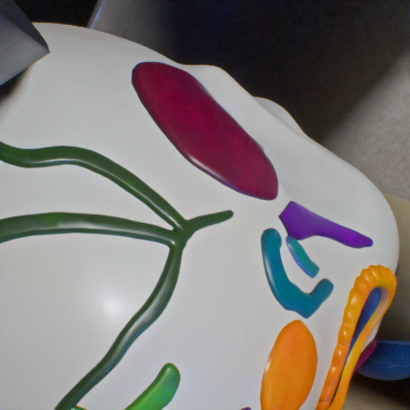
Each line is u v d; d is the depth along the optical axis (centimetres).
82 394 8.8
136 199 9.5
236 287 9.8
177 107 10.8
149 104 10.5
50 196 9.2
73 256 9.0
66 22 133.2
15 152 9.4
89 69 10.7
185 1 33.2
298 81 35.6
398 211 35.6
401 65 34.4
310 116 37.0
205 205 10.0
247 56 34.9
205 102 11.4
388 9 32.4
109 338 9.0
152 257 9.3
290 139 13.5
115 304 9.0
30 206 9.2
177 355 9.2
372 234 12.9
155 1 33.4
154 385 9.1
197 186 10.1
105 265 9.1
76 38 11.7
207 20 33.8
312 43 34.1
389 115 36.5
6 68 7.3
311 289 11.0
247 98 13.6
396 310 29.4
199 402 9.4
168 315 9.2
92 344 8.9
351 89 35.6
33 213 9.1
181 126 10.5
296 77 35.5
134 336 9.0
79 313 8.9
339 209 12.8
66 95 10.2
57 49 11.1
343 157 38.7
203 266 9.6
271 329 10.1
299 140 13.6
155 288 9.2
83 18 132.2
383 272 12.8
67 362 8.9
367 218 13.0
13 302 8.9
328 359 11.7
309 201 12.5
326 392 11.9
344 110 36.5
